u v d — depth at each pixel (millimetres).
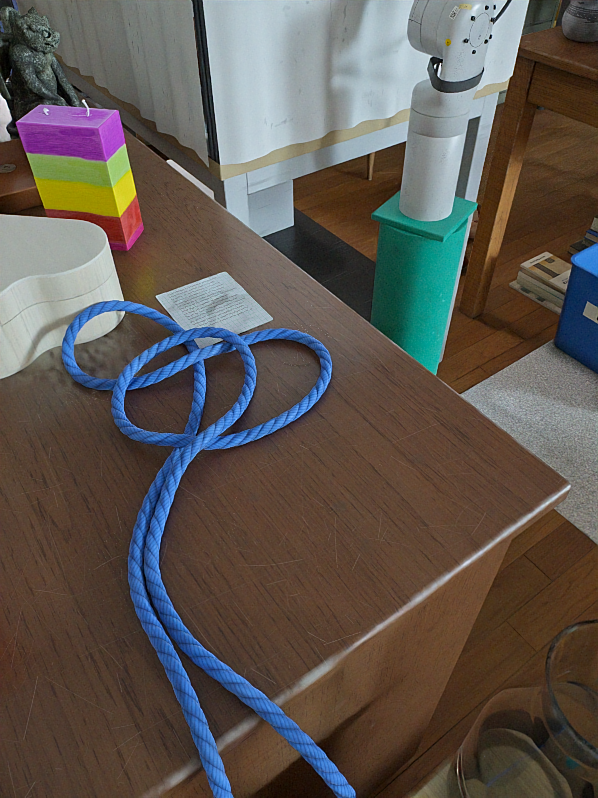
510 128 1563
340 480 473
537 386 1758
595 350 1752
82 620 396
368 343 586
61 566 423
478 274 1873
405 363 566
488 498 460
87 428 512
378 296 1168
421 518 448
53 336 576
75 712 357
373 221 2423
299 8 884
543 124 3081
